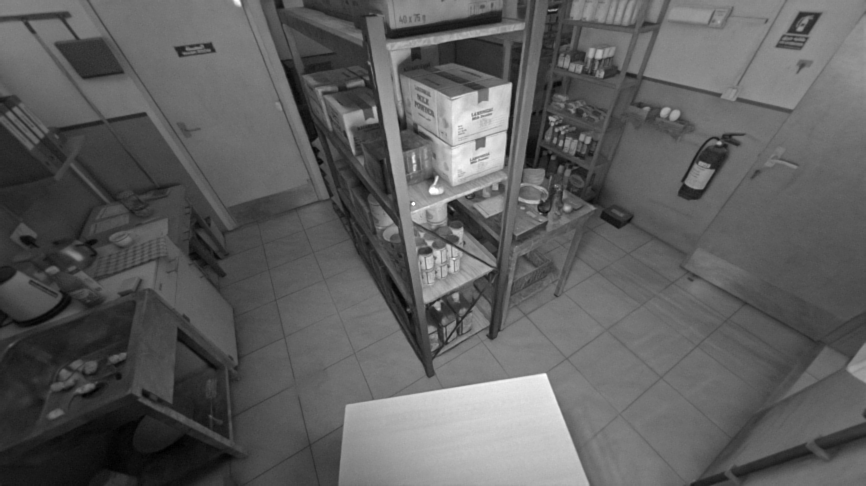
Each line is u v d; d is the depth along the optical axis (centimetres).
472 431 107.6
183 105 240.7
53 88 202.5
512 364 198.8
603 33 252.6
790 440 113.0
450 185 122.9
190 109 244.2
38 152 151.9
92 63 200.8
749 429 156.7
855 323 185.0
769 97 185.2
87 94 211.7
